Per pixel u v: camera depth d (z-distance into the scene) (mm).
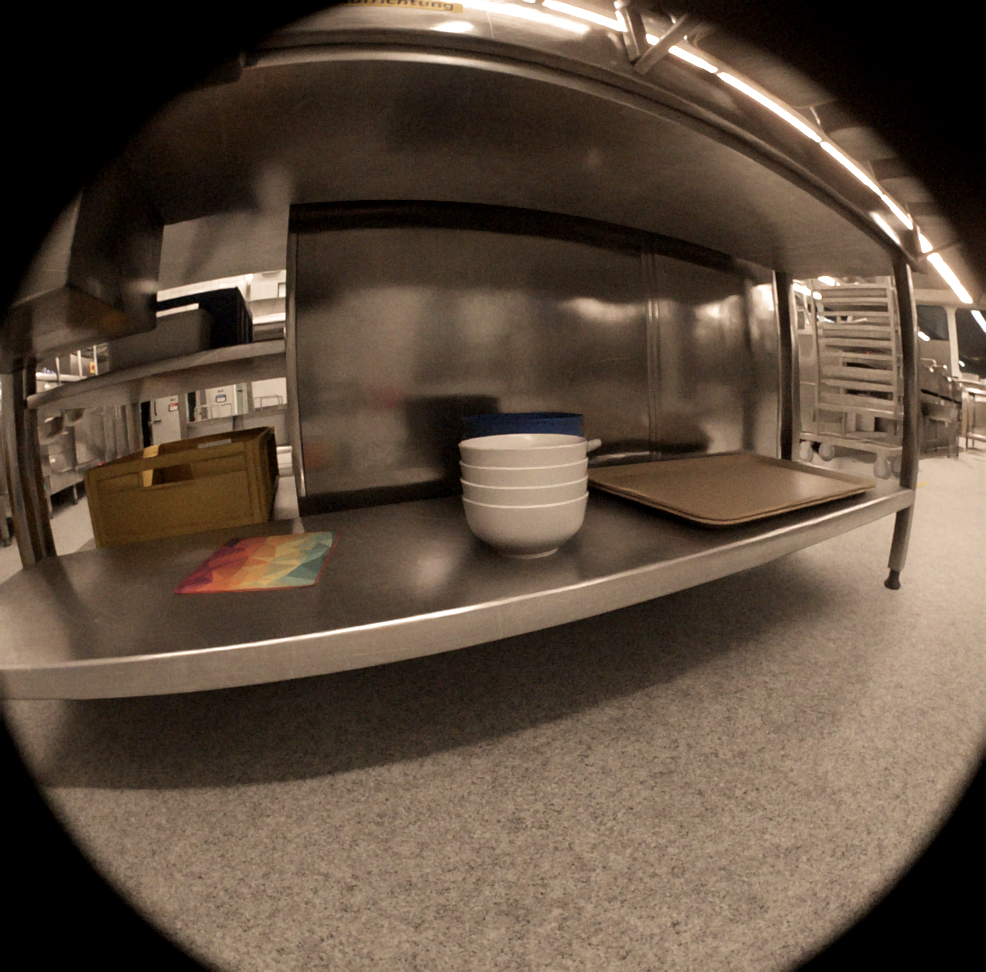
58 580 449
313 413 744
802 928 231
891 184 452
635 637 813
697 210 683
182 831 361
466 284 790
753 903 282
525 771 517
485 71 309
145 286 460
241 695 647
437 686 699
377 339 756
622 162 526
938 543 1085
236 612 396
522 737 580
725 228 754
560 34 289
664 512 656
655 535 573
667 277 944
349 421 771
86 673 281
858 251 680
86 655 289
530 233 808
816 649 690
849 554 1092
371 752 549
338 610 405
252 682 348
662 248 923
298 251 664
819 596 881
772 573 1028
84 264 265
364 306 734
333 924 293
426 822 438
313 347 718
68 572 480
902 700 497
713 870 336
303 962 241
